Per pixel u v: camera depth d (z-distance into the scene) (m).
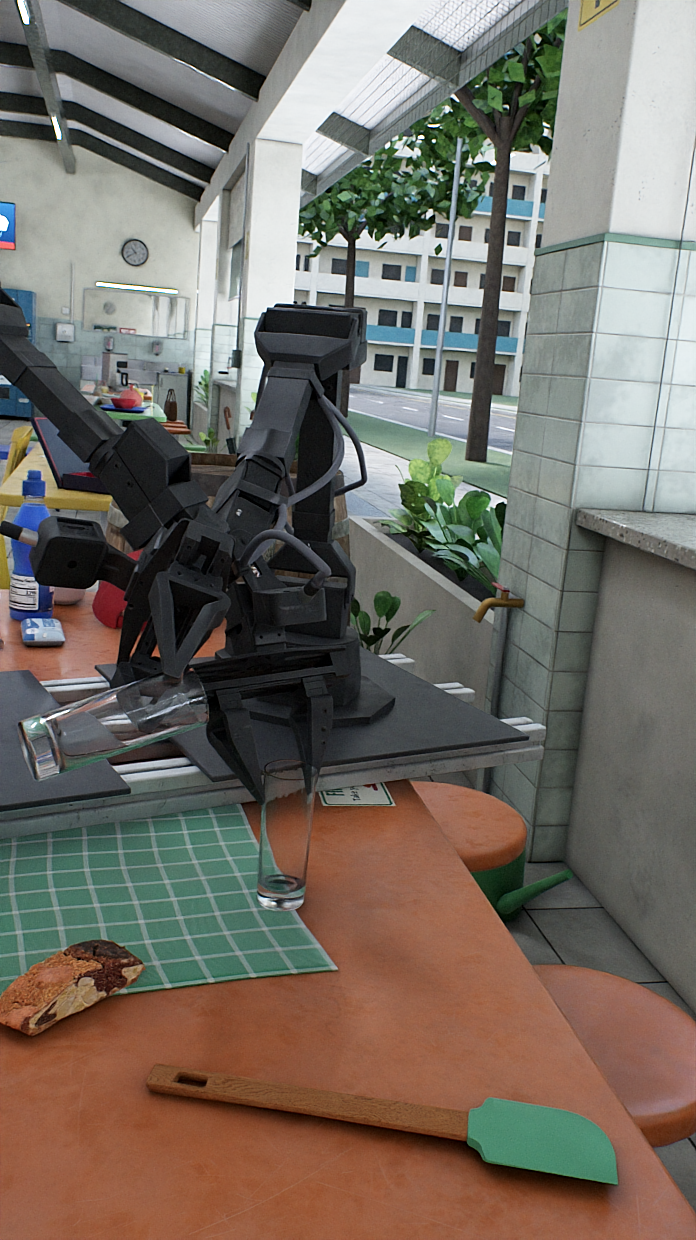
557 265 2.624
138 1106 0.629
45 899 0.848
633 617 2.381
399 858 0.968
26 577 1.660
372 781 1.131
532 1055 0.705
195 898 0.867
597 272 2.403
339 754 1.082
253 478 0.953
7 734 1.065
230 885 0.892
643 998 1.326
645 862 2.296
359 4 5.393
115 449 0.870
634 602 2.379
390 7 5.399
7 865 0.898
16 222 15.561
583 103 2.532
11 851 0.922
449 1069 0.684
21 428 4.453
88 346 16.127
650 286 2.419
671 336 2.456
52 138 14.407
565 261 2.578
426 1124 0.618
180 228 16.042
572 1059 0.705
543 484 2.654
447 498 3.981
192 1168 0.585
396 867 0.951
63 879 0.882
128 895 0.864
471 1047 0.708
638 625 2.358
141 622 0.799
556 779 2.642
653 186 2.380
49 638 1.538
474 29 6.221
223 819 1.016
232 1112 0.630
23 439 4.172
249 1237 0.543
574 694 2.602
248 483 0.936
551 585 2.584
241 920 0.839
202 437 9.119
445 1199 0.578
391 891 0.907
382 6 5.394
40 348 15.993
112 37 9.473
